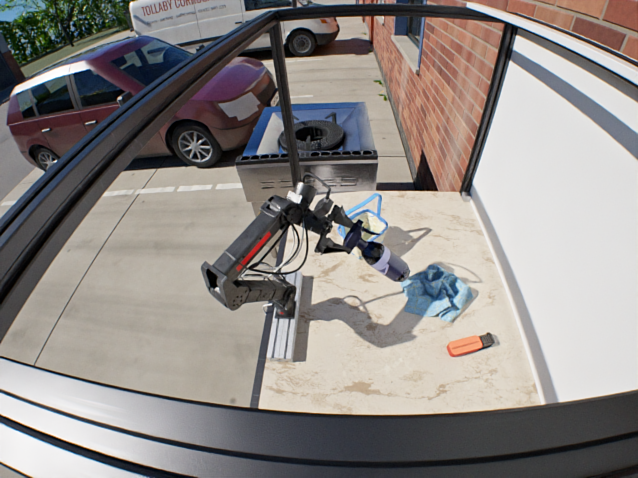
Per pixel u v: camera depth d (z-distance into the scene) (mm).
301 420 81
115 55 2694
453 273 1110
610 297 532
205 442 77
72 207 208
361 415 82
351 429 78
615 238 522
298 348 957
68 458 71
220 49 471
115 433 85
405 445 74
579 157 627
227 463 80
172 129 3115
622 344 485
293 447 76
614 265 525
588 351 587
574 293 657
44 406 83
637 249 462
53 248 188
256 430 79
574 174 652
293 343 942
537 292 829
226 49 497
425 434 75
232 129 2909
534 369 809
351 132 1856
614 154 511
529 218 879
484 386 814
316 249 760
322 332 991
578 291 642
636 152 451
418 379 855
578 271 645
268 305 1081
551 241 763
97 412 82
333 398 839
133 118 274
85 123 2882
